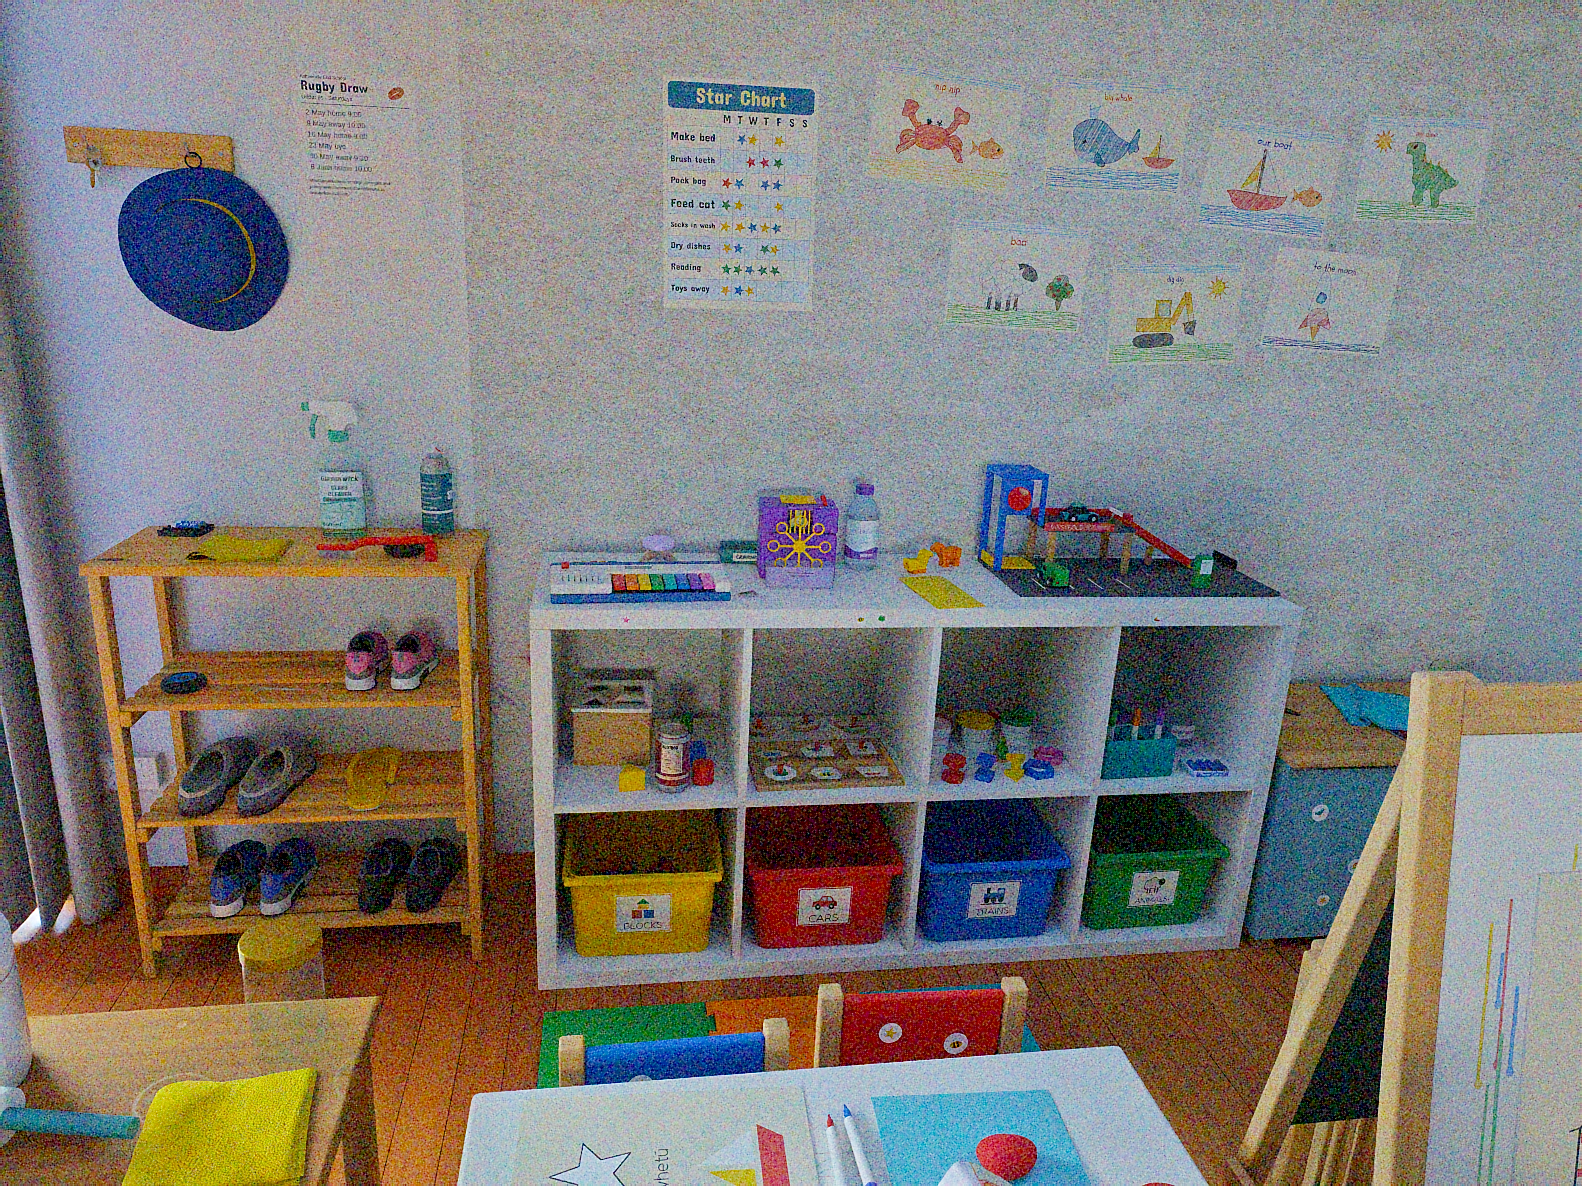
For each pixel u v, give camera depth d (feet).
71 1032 3.736
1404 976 2.897
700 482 7.398
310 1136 3.354
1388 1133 2.953
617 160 6.724
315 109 6.374
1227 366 7.768
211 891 6.815
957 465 7.658
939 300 7.298
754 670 7.864
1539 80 7.523
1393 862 3.186
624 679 7.724
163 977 6.774
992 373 7.504
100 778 7.212
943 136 6.989
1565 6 7.401
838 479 7.548
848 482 7.566
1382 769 7.326
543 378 7.032
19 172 6.233
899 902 7.349
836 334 7.254
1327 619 8.519
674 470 7.345
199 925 6.765
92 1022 3.788
